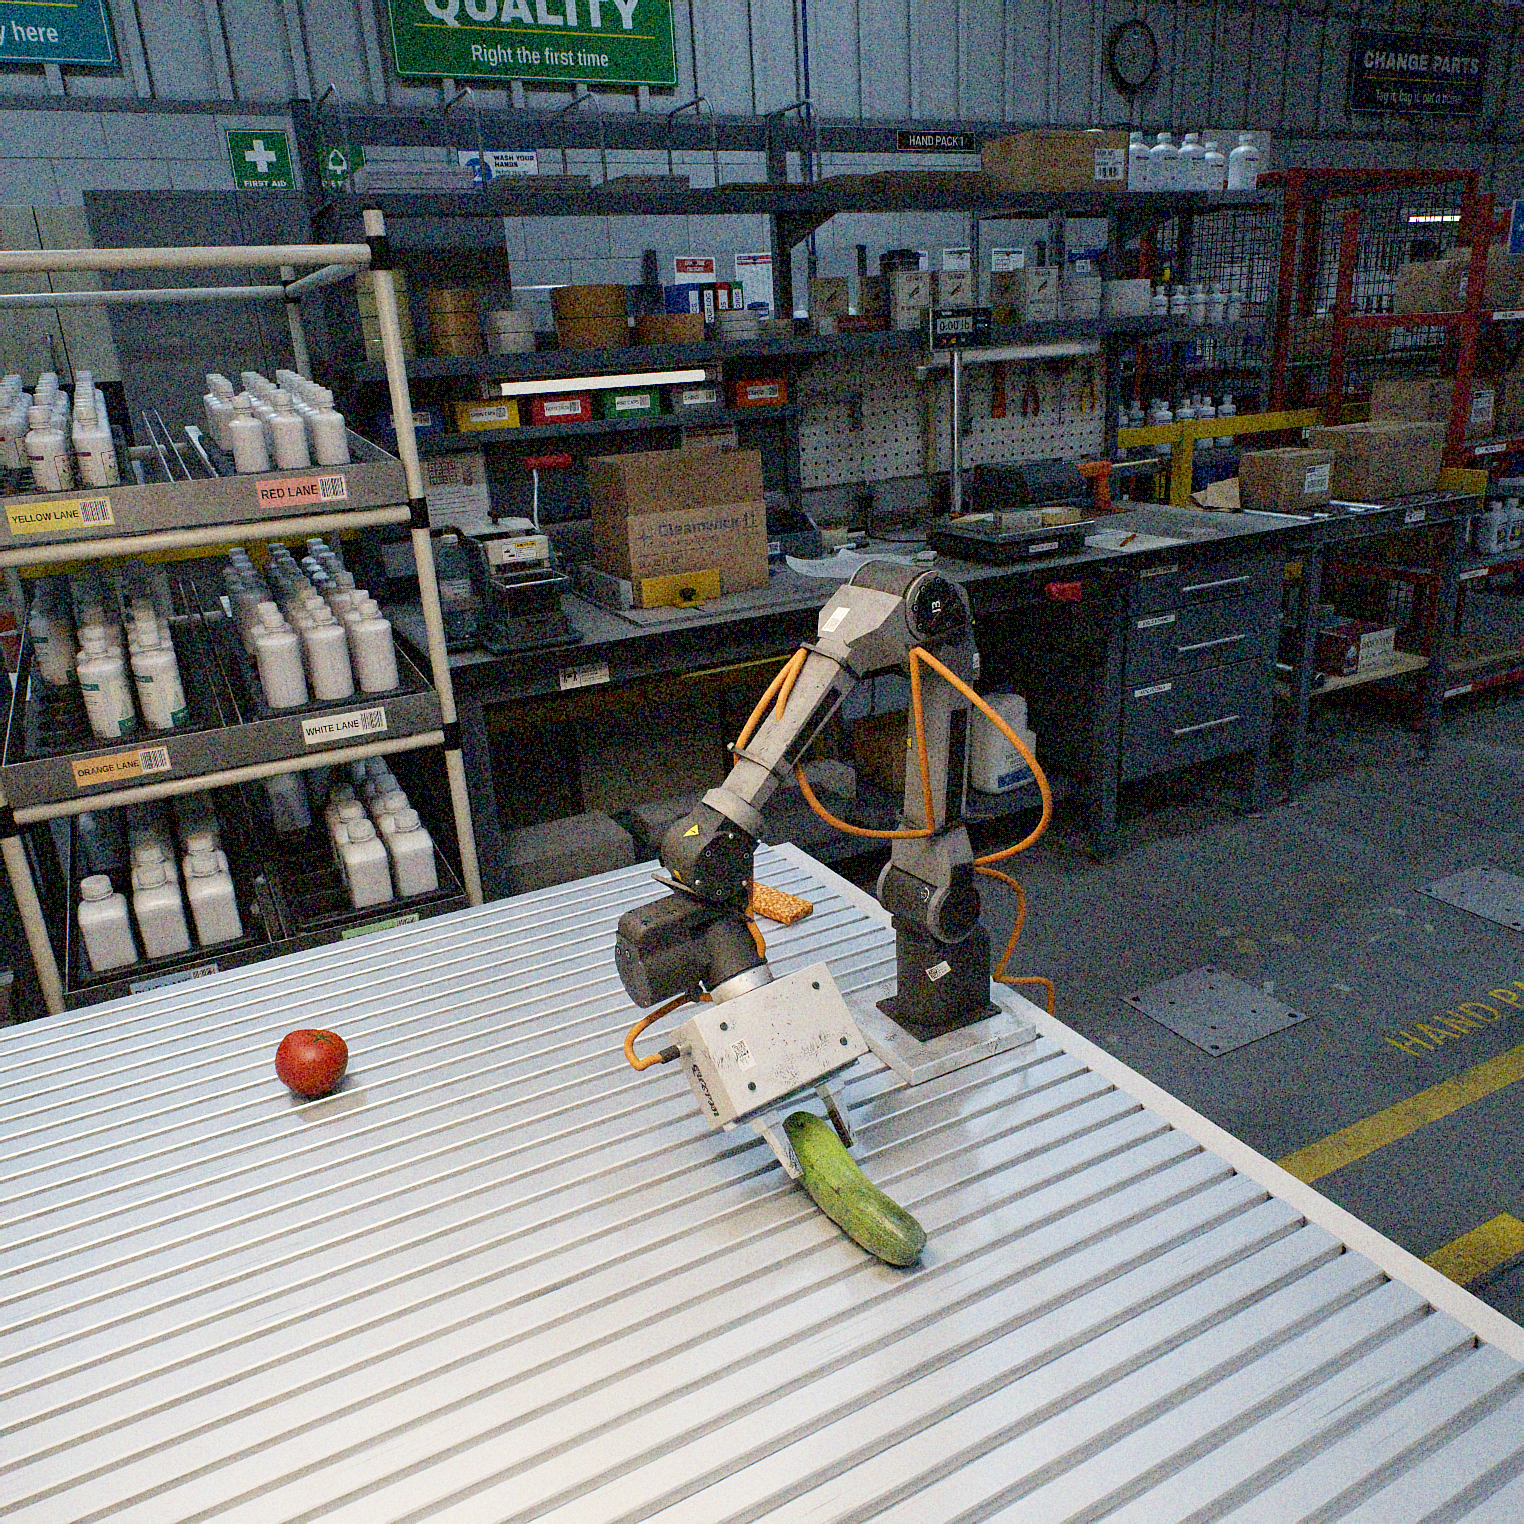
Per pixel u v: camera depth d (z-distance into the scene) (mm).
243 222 2790
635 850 3137
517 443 3050
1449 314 3902
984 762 3344
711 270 5920
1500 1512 677
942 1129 1036
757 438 3348
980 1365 792
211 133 4855
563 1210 957
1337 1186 2114
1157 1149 987
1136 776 3350
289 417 1862
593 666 2535
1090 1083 1077
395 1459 749
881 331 3127
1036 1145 1000
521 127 2852
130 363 2763
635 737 3607
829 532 3375
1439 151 8011
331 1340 849
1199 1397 760
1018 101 6513
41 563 1747
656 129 2995
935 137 3346
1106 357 3825
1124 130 3607
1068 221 6828
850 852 3119
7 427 1918
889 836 1040
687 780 3729
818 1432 751
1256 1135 2255
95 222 2661
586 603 2853
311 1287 892
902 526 4299
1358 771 3971
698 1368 803
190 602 2954
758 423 3338
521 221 5486
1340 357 4281
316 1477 740
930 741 1063
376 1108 1110
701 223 5868
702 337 2916
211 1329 859
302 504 1877
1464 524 3731
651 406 3038
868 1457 744
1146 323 3515
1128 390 7350
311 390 1925
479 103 5302
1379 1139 2225
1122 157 3331
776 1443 751
